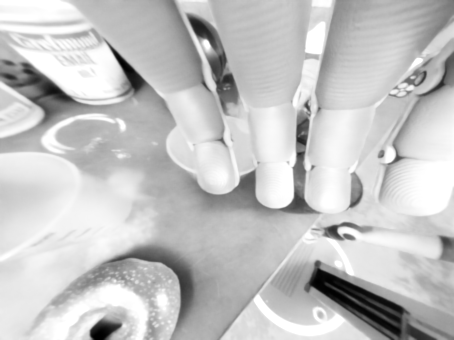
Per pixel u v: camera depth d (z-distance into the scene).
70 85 0.227
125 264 0.122
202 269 0.143
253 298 0.135
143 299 0.106
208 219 0.171
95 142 0.216
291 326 0.543
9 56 0.264
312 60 0.498
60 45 0.181
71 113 0.244
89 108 0.257
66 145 0.207
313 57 0.571
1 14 0.151
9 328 0.109
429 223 1.134
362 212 1.121
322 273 0.644
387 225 1.083
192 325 0.121
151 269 0.123
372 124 0.335
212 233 0.163
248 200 0.191
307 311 0.573
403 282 0.879
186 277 0.138
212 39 0.180
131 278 0.113
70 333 0.097
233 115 0.294
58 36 0.174
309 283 0.624
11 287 0.121
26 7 0.179
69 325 0.098
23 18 0.154
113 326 0.115
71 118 0.238
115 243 0.147
